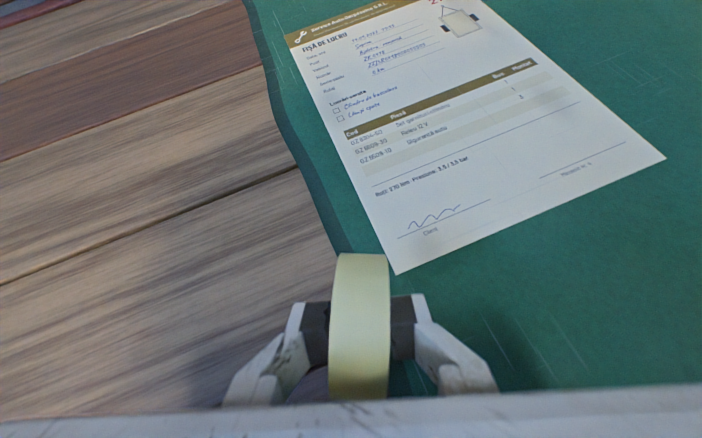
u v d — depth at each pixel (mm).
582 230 184
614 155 202
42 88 336
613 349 154
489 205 197
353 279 97
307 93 272
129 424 67
